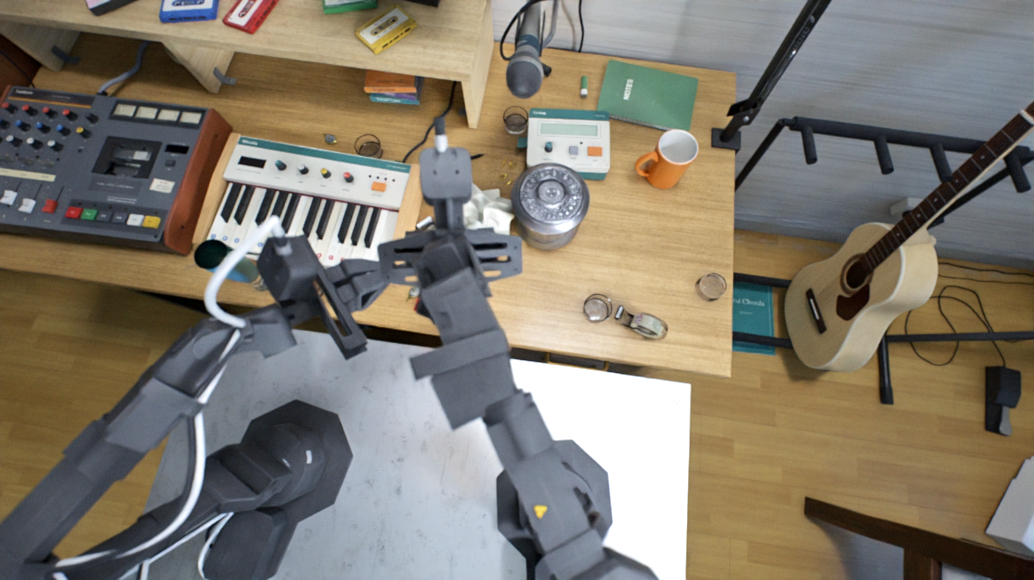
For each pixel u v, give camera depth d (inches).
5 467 55.56
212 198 31.36
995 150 33.68
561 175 30.10
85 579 17.26
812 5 23.81
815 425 57.96
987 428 57.73
